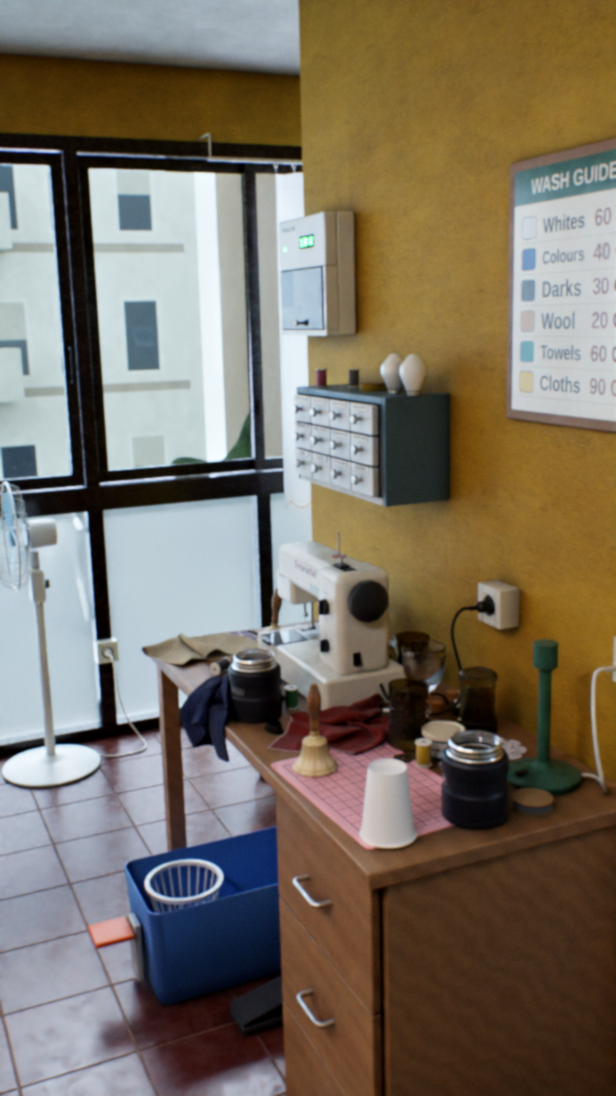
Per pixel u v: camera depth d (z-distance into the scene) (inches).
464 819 64.77
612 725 73.51
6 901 113.04
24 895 114.14
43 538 138.91
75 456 148.83
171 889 101.52
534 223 74.71
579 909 67.75
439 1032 64.75
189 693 91.02
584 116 69.41
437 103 85.65
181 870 103.94
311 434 99.08
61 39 129.39
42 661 143.19
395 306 95.76
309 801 69.19
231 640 102.73
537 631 80.64
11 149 138.37
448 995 64.51
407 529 98.22
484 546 86.28
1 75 135.57
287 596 94.09
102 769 145.89
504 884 64.74
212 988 96.48
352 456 91.26
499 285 80.37
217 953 95.77
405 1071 64.20
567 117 70.99
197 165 149.78
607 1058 71.37
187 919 93.54
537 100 73.75
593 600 73.96
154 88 143.73
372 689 85.20
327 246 100.50
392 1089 64.03
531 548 80.20
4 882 116.92
